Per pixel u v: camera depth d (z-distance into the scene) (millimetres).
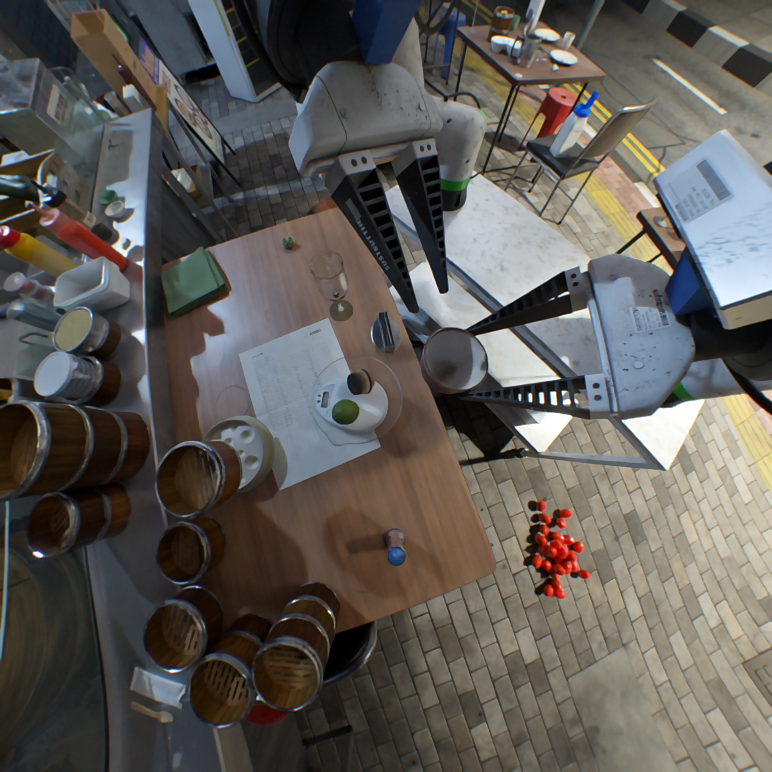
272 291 696
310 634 369
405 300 210
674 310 118
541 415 1046
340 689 1039
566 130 1128
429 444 586
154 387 565
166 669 326
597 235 1699
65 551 356
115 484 482
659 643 1040
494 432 1345
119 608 428
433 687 1037
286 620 391
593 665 1030
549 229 726
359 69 122
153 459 505
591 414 153
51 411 344
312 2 102
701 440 1306
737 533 1160
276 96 2194
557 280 195
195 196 1386
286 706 321
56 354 447
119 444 437
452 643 1088
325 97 117
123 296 583
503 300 660
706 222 76
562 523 1163
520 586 1148
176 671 325
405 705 1016
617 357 141
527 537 1207
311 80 131
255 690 321
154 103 996
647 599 1100
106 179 743
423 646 1089
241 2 107
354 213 163
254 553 529
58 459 333
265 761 713
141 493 486
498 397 221
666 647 1034
